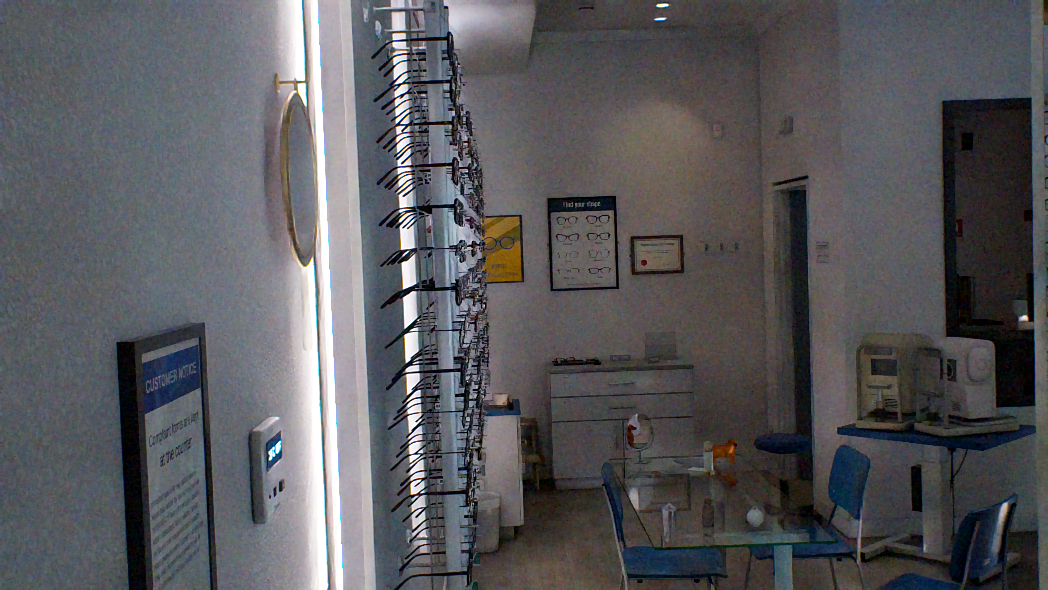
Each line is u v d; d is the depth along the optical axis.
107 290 0.934
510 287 8.155
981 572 3.764
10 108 0.761
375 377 2.077
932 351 5.494
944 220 6.292
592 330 8.183
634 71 8.101
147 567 0.965
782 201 7.800
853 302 6.311
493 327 8.166
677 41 8.098
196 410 1.143
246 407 1.419
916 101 6.265
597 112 8.109
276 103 1.690
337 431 1.965
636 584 5.644
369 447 1.958
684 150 8.136
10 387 0.745
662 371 7.746
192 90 1.221
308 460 1.851
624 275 8.169
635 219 8.152
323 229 1.956
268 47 1.646
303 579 1.769
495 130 8.099
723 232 8.171
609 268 8.156
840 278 6.367
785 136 7.452
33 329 0.784
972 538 3.654
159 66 1.103
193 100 1.223
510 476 6.556
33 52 0.803
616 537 4.331
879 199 6.286
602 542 6.445
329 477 2.009
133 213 1.007
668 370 7.746
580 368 7.725
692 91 8.117
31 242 0.786
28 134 0.788
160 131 1.098
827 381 6.696
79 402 0.864
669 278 8.178
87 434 0.878
